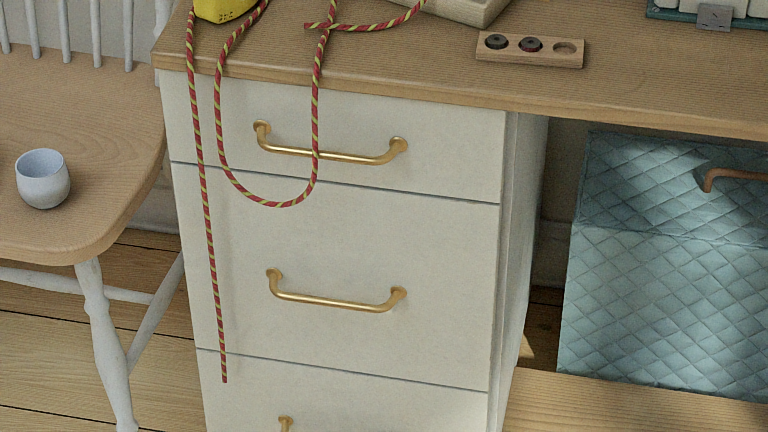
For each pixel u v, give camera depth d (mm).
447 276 1653
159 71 1543
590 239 1921
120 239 2421
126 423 1962
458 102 1470
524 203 1801
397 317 1716
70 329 2261
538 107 1453
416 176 1564
